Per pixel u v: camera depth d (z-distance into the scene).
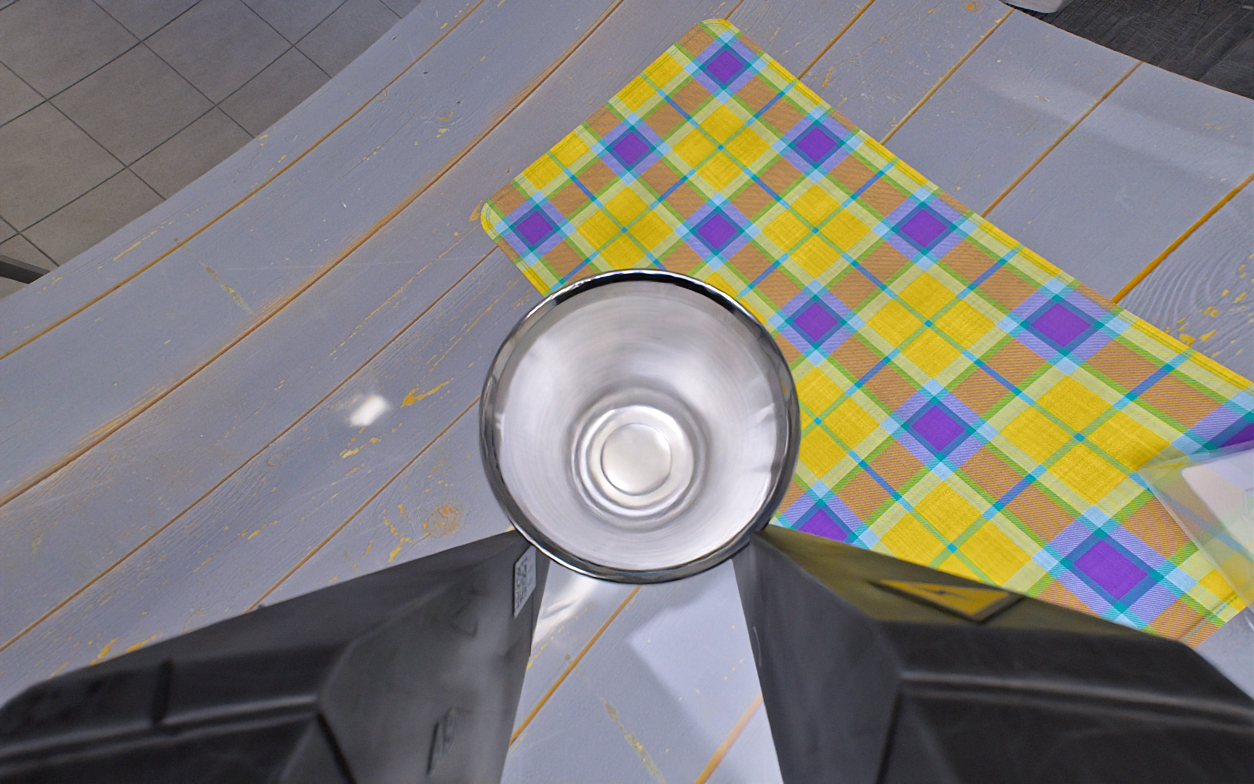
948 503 0.362
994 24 0.460
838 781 0.065
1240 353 0.377
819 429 0.382
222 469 0.420
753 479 0.134
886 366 0.390
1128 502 0.355
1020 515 0.357
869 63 0.464
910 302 0.402
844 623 0.058
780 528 0.114
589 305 0.137
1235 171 0.409
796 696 0.080
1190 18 0.734
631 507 0.203
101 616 0.399
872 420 0.381
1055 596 0.345
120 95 1.677
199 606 0.394
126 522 0.415
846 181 0.434
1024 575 0.348
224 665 0.050
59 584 0.408
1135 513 0.353
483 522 0.390
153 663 0.052
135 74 1.693
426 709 0.067
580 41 0.500
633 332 0.160
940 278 0.404
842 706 0.061
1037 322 0.389
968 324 0.393
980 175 0.427
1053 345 0.384
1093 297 0.391
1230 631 0.339
